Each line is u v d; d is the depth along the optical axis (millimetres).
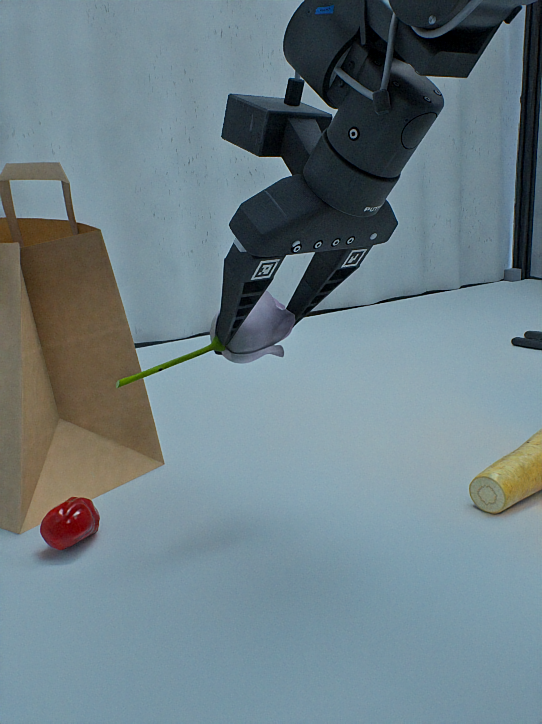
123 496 670
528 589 498
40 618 494
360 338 1209
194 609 494
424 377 979
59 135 1101
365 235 515
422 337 1194
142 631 474
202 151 1226
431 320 1312
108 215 1183
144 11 1133
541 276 1675
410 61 403
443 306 1427
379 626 466
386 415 843
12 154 1060
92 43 1111
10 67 1038
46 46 1068
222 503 645
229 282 502
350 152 439
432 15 374
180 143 1211
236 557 556
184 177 1228
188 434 816
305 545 568
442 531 579
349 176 446
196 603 501
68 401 683
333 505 631
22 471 604
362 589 507
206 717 398
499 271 1669
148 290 1237
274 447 766
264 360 1105
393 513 611
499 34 1522
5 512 616
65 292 664
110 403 695
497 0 374
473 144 1563
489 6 380
